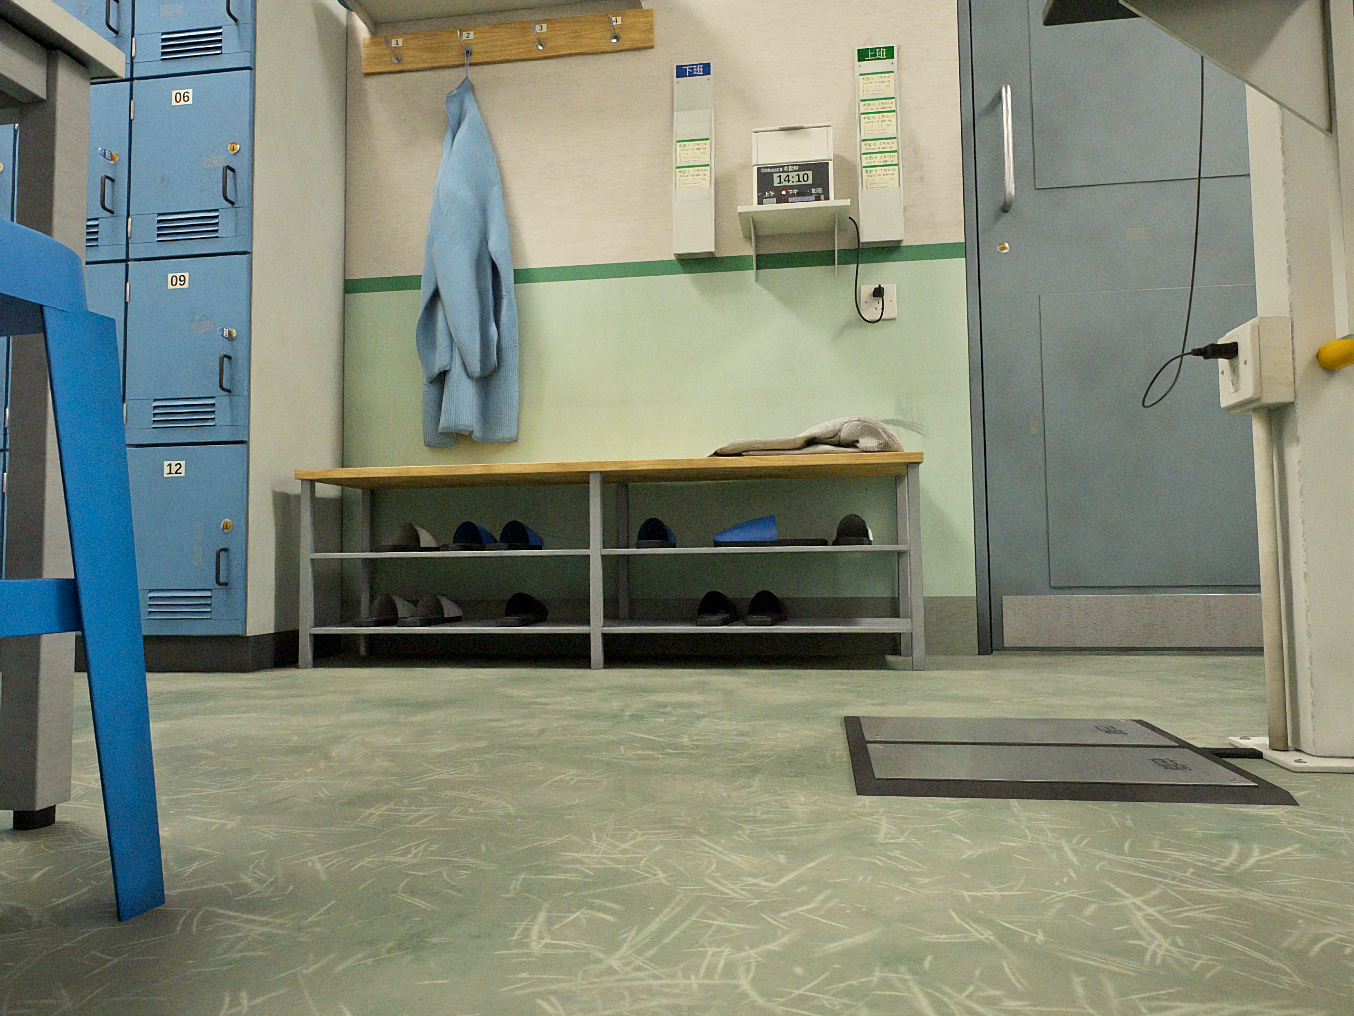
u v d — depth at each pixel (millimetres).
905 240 2288
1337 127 947
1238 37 975
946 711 1404
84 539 608
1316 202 1051
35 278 591
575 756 1112
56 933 591
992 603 2211
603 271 2397
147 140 2124
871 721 1266
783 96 2355
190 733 1299
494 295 2418
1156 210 2210
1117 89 2237
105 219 2128
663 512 2336
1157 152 2215
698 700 1547
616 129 2414
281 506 2177
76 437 609
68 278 616
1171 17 986
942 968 525
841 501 2273
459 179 2365
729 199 2359
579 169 2423
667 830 801
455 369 2325
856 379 2285
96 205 2134
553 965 535
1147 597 2160
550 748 1162
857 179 2315
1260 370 1047
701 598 2309
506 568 2387
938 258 2274
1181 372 2177
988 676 1811
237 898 650
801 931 580
